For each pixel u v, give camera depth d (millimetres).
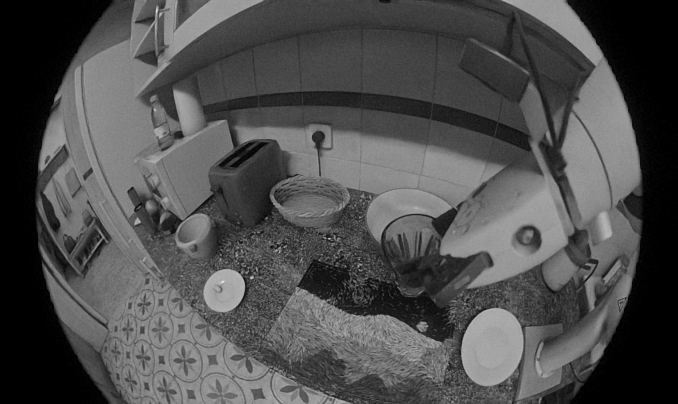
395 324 355
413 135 534
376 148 608
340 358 303
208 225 459
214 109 753
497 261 92
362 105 538
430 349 298
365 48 422
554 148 51
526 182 77
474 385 202
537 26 59
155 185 476
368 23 343
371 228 516
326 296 416
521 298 330
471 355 255
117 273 1133
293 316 376
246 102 671
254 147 598
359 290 426
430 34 330
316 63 496
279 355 303
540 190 63
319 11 245
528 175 78
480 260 100
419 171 595
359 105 541
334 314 381
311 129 632
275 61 526
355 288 430
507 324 282
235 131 790
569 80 124
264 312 379
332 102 565
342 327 357
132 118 515
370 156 634
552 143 51
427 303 384
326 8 229
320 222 562
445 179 572
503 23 102
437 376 246
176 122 812
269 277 452
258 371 844
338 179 742
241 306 384
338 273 463
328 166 723
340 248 524
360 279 448
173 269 436
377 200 553
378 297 409
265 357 295
